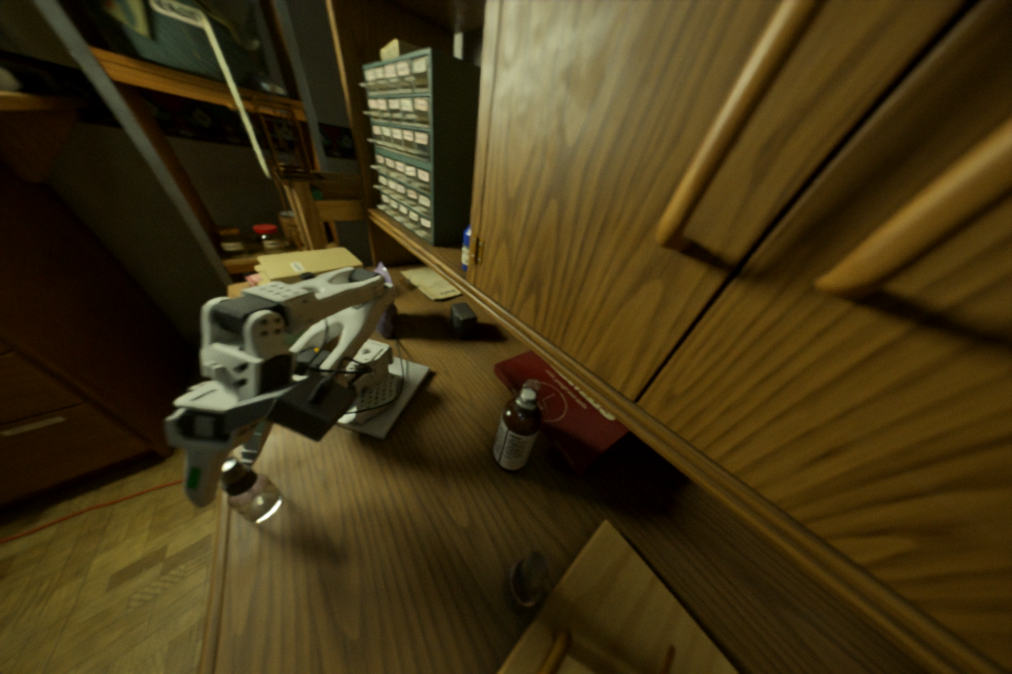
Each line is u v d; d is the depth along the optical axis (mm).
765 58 105
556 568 271
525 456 318
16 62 787
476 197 321
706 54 142
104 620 648
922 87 106
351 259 632
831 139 120
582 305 241
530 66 219
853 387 134
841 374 136
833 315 132
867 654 266
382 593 243
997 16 98
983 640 136
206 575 701
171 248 1079
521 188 260
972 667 140
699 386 184
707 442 191
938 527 132
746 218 144
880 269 98
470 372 482
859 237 121
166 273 1107
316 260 602
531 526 296
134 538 749
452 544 275
